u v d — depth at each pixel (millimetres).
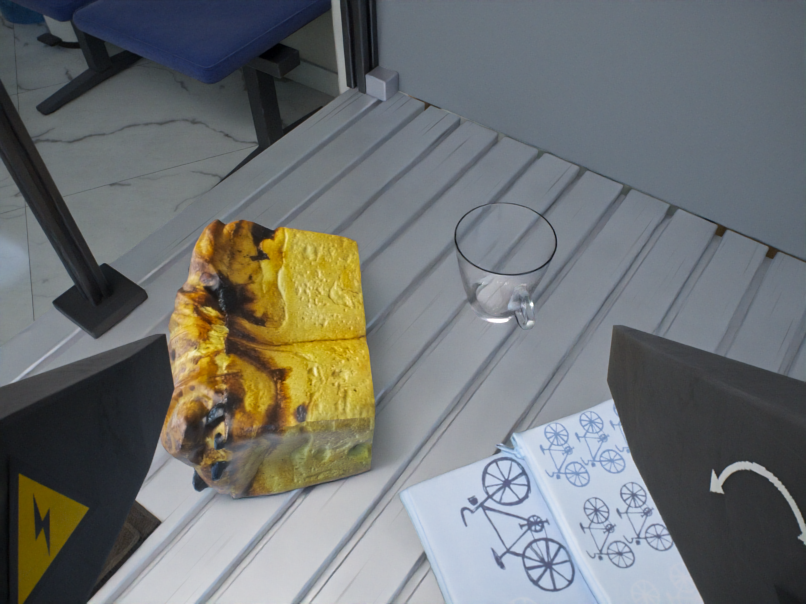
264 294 481
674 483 86
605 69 617
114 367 87
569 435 486
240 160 1890
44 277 1616
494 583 428
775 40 511
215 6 1562
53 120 2029
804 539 63
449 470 490
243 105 2061
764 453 68
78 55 2269
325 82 2063
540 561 442
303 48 2036
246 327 455
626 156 665
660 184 662
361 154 725
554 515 453
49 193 488
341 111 775
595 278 607
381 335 569
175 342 446
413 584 451
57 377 81
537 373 543
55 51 2290
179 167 1874
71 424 78
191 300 458
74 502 79
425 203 675
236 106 2058
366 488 482
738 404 72
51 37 2266
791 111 539
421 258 625
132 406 92
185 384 416
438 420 518
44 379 81
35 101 2097
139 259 629
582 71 633
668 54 571
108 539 87
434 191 685
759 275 624
